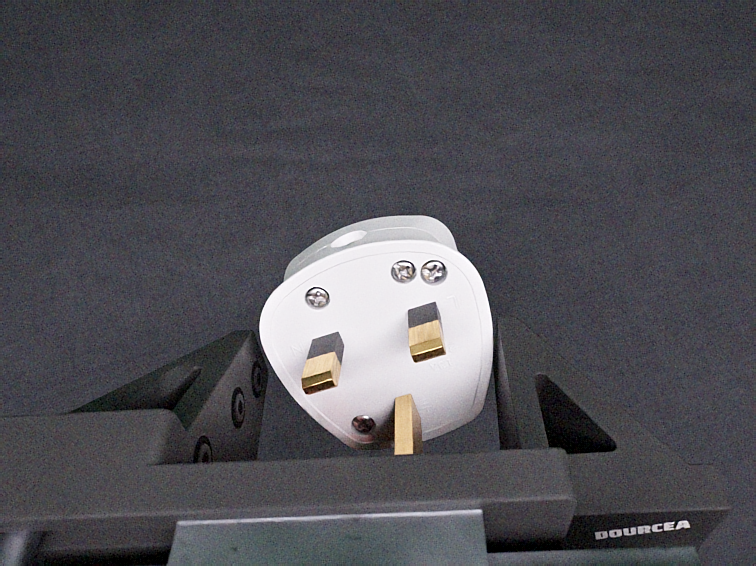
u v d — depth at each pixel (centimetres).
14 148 46.5
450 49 51.3
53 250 44.2
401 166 47.7
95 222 45.0
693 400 43.1
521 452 7.9
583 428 11.5
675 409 42.8
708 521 10.1
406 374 13.5
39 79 48.5
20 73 48.6
